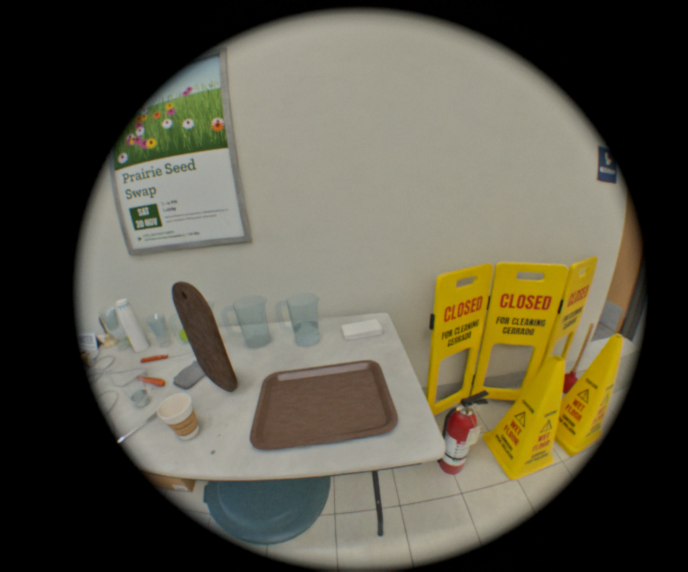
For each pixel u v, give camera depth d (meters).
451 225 1.167
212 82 0.822
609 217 1.231
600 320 2.271
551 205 1.173
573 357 1.646
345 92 0.906
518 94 0.950
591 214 1.214
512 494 1.016
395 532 0.932
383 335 1.079
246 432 0.658
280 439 0.636
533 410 1.035
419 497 1.071
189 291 0.651
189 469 0.544
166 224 1.016
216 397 0.780
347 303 1.275
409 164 1.041
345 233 1.131
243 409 0.735
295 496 1.031
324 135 0.964
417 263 1.227
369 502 1.065
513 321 1.283
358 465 0.567
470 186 1.102
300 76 0.865
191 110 0.853
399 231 1.154
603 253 1.323
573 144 1.054
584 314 1.493
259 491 1.042
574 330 1.413
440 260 1.233
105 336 1.037
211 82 0.821
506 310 1.270
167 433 0.640
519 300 1.231
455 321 1.204
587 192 1.161
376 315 1.246
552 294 1.175
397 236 1.162
